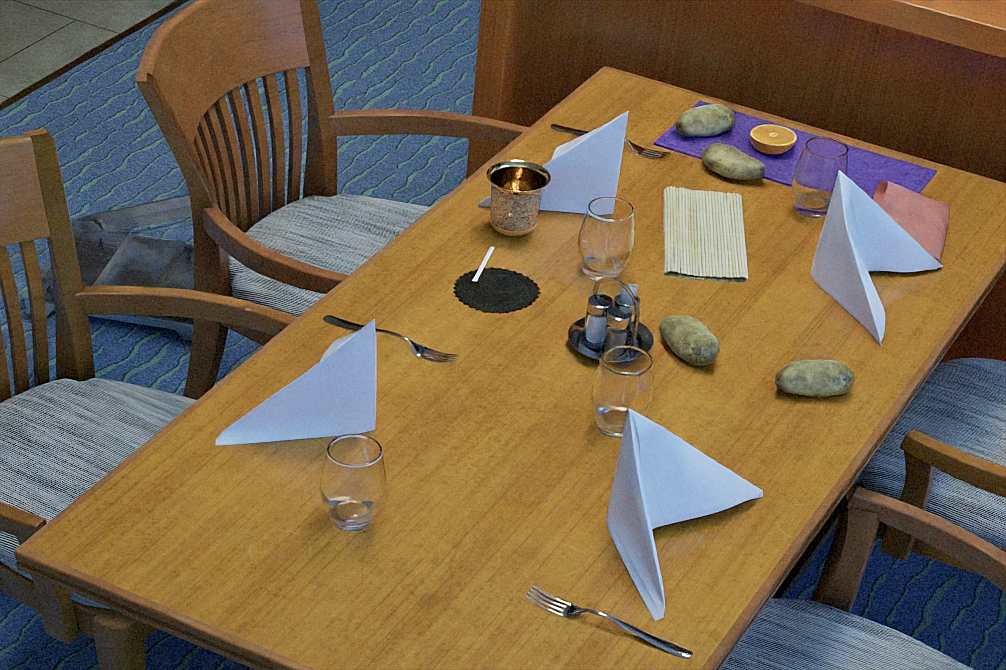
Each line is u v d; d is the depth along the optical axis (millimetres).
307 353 2706
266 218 3417
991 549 2619
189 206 3964
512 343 2757
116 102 4565
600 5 3512
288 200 3502
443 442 2574
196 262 3246
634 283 2895
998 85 3250
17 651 3176
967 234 3065
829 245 2865
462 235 2964
